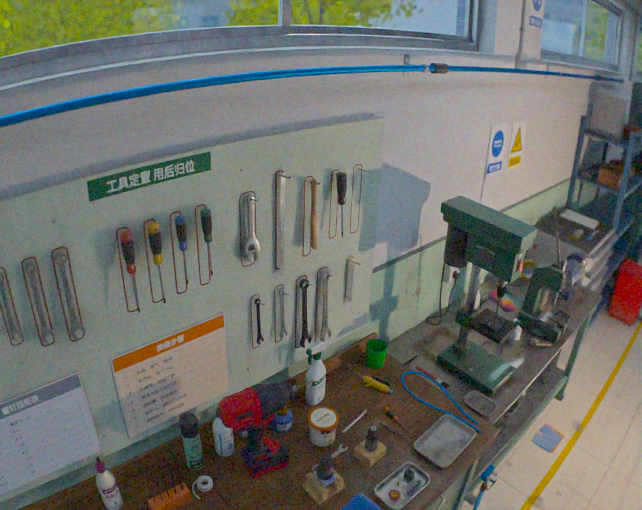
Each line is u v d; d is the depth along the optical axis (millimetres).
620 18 3678
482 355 2174
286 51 1374
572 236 2974
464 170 2266
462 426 1752
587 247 2865
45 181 1038
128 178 1154
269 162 1438
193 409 1573
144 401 1418
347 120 1639
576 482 2451
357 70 1457
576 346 2904
